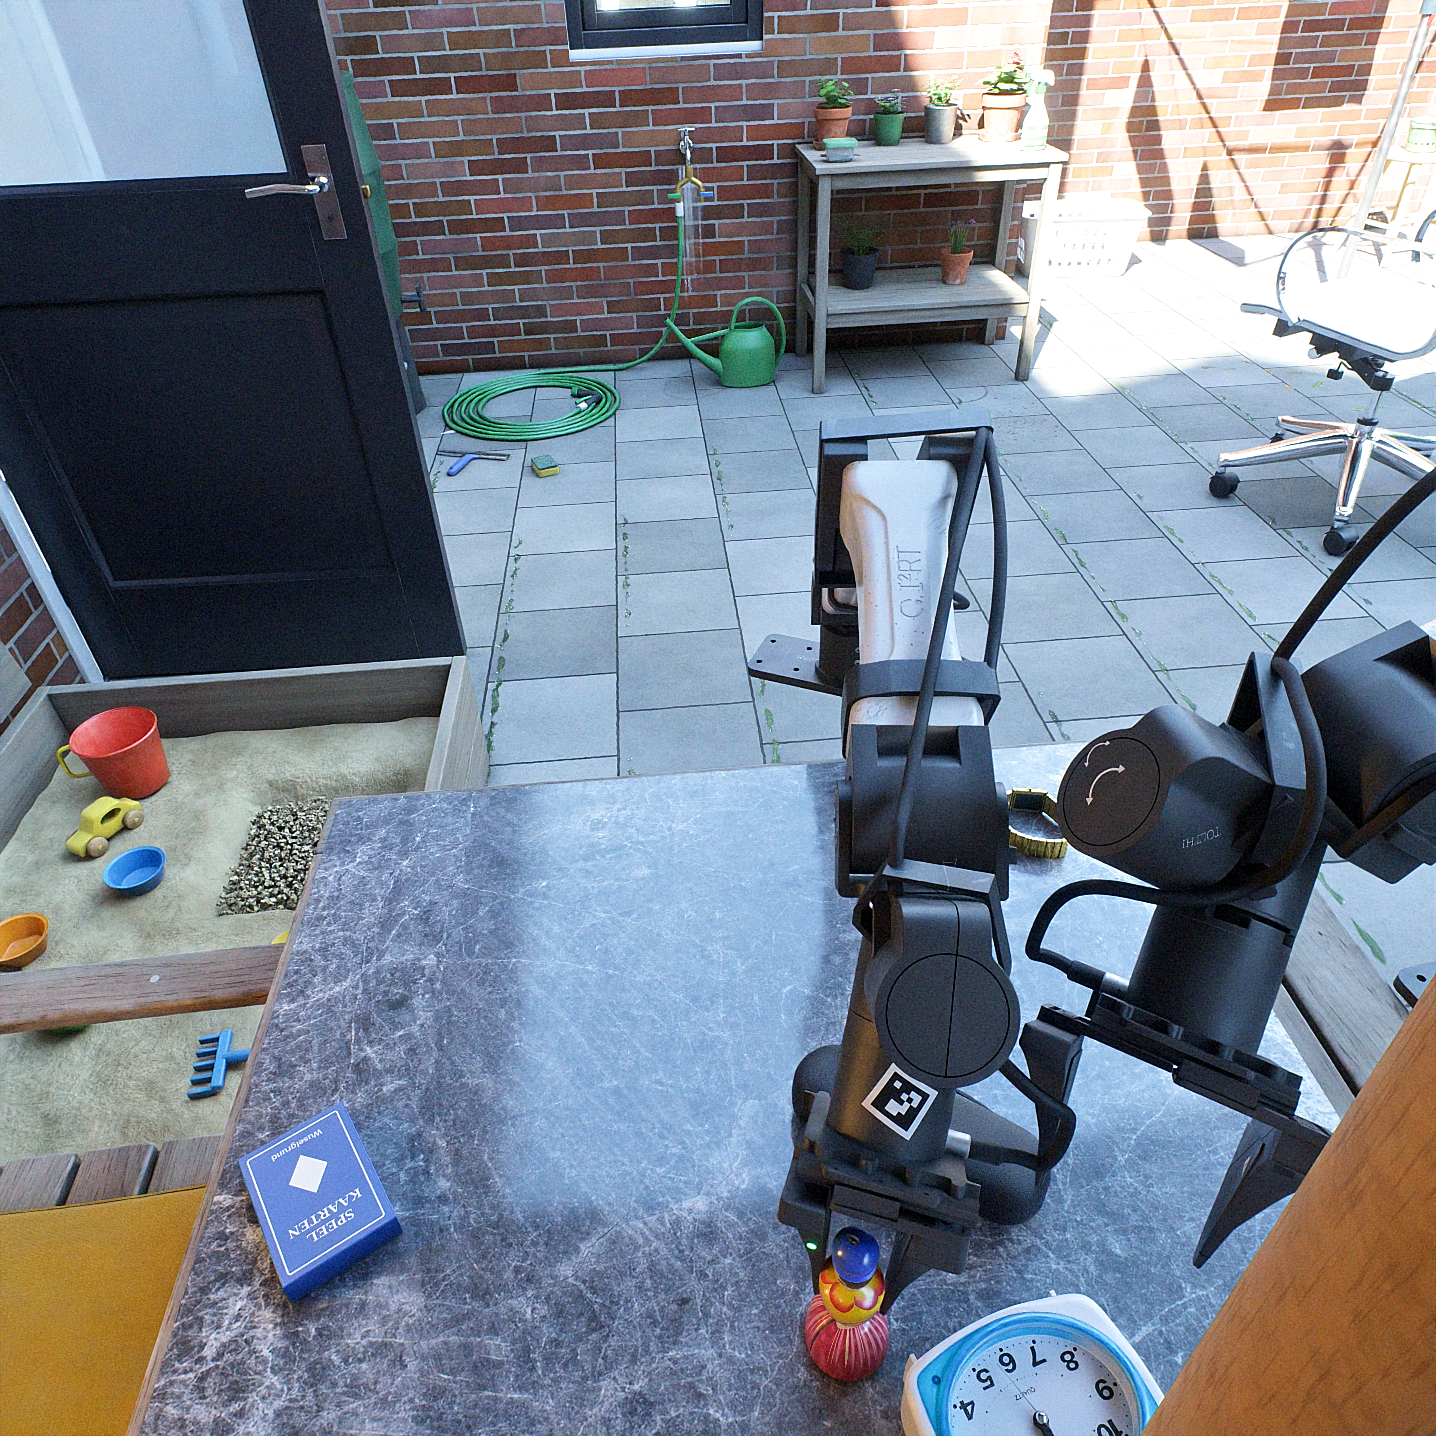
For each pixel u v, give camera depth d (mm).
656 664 2350
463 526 2944
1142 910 765
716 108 3516
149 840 1726
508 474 3222
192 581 2235
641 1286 564
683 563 2724
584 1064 677
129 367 1946
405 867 828
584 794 891
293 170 1752
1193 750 397
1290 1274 127
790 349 4045
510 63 3389
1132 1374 474
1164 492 2957
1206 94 4843
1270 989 432
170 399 1987
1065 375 3745
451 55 3362
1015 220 3817
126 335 1909
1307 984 710
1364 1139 112
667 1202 601
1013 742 2081
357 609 2292
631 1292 562
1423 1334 106
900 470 576
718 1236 584
